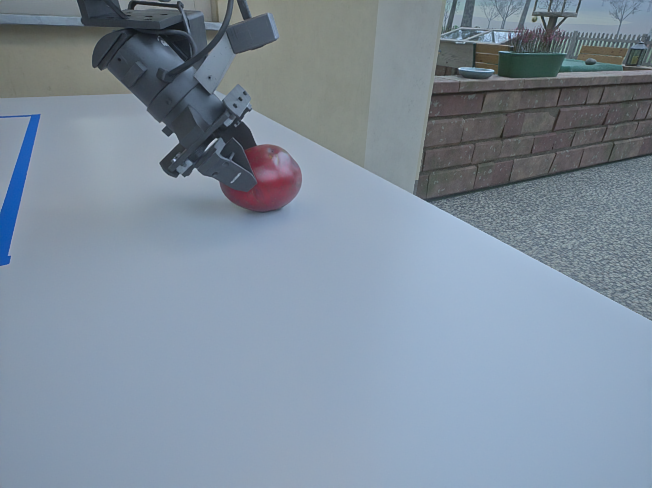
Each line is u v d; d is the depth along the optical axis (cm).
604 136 337.5
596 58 405.8
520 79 255.2
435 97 231.6
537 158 305.3
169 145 67.8
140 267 35.1
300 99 147.1
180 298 31.5
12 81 105.9
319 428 21.9
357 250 39.2
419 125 179.9
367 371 25.7
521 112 273.6
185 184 52.6
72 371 24.7
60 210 44.3
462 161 265.3
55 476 19.1
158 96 37.9
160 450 20.5
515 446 21.5
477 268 37.2
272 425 22.0
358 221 44.9
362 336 28.5
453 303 32.3
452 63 515.1
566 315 31.6
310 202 49.1
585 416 23.3
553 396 24.5
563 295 34.0
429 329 29.5
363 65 153.7
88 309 29.9
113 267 34.9
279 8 130.3
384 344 27.9
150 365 25.4
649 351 28.4
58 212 43.8
